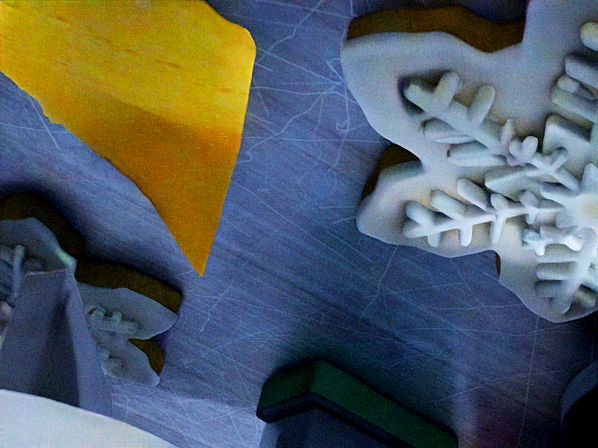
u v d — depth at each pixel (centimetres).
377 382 23.0
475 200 14.2
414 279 18.6
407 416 23.5
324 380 22.3
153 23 13.7
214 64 14.3
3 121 17.6
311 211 17.5
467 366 21.1
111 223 19.8
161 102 15.4
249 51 14.1
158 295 21.1
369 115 13.6
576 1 11.0
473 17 12.4
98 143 16.3
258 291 20.6
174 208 16.0
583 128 12.6
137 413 29.4
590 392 19.1
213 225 15.9
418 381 22.4
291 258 19.1
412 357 21.4
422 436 23.5
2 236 19.7
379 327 20.6
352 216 17.3
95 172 18.3
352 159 15.9
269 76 14.7
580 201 13.2
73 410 5.6
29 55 15.2
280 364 23.6
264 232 18.5
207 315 22.3
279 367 23.7
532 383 21.0
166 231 19.5
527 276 16.0
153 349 24.1
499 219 14.1
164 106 15.4
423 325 20.0
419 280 18.5
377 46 12.4
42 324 7.5
